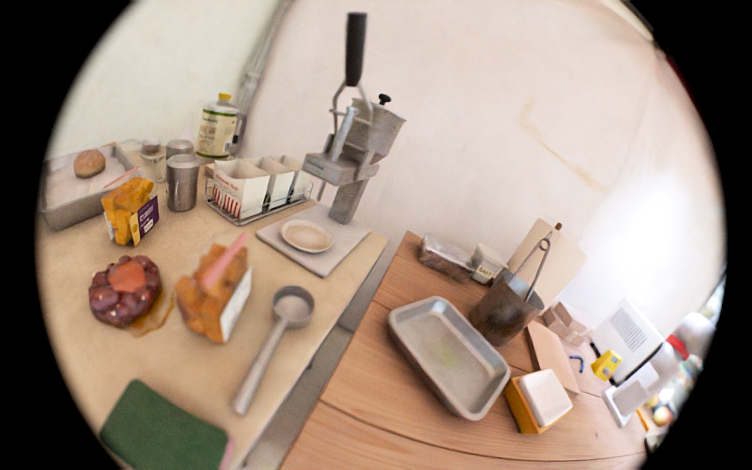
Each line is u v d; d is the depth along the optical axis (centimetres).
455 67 51.9
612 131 42.2
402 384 22.6
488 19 42.9
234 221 33.3
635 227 50.9
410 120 63.2
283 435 52.3
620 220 52.8
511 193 62.6
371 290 92.3
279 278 29.0
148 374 10.1
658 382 16.8
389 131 34.7
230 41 45.5
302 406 65.2
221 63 49.1
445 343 30.9
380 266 86.5
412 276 44.8
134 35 17.1
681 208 36.5
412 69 56.8
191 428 7.9
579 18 28.6
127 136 33.5
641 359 28.0
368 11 50.7
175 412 8.0
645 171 41.5
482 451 16.4
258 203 37.4
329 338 99.1
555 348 39.2
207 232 28.8
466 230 72.3
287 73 66.4
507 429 19.7
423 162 67.5
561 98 45.3
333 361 89.1
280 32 59.1
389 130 34.6
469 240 73.0
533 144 54.4
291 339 22.0
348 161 34.8
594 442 17.0
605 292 62.5
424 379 23.8
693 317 14.2
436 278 48.3
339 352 94.7
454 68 52.1
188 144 32.0
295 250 34.0
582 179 53.6
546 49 41.4
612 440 16.7
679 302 44.2
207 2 28.5
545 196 59.9
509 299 32.3
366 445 14.8
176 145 29.5
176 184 25.9
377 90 62.9
